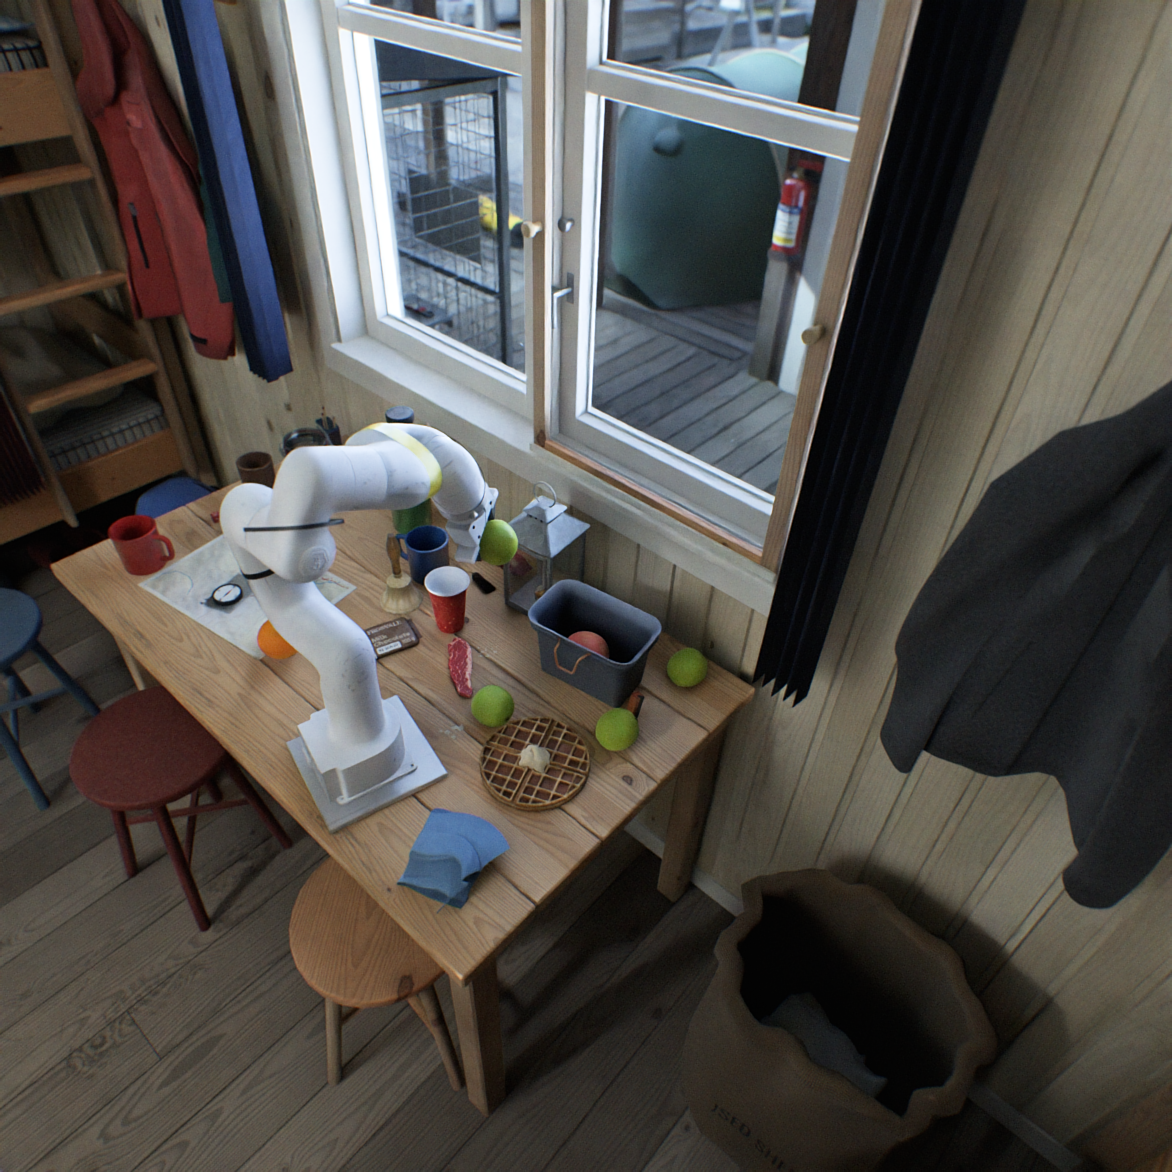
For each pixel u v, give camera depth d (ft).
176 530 5.750
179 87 6.090
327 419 6.420
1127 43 2.516
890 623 4.146
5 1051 5.506
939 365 3.373
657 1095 5.504
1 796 6.911
